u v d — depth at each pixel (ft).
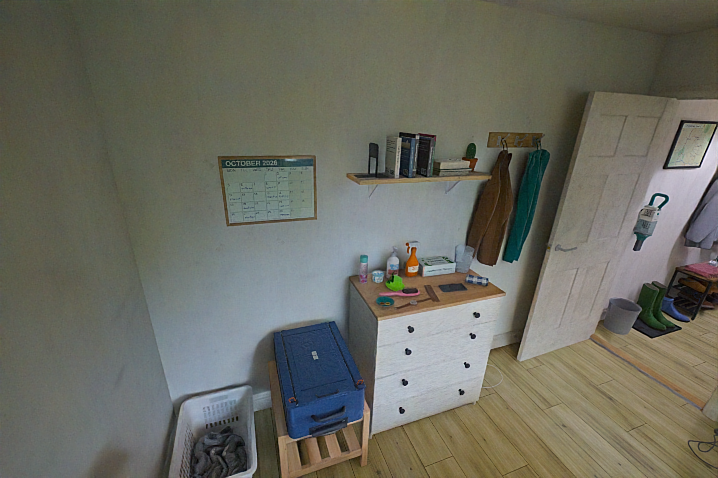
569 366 8.401
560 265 7.610
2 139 2.434
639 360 8.700
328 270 6.267
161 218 4.912
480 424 6.725
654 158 7.500
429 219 6.663
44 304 2.713
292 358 5.431
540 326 8.265
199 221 5.118
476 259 7.551
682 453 6.274
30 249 2.613
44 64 3.099
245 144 4.944
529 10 5.758
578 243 7.577
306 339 5.858
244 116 4.801
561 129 7.014
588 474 5.842
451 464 5.931
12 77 2.622
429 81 5.593
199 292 5.536
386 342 5.444
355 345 6.562
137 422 4.393
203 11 4.197
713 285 10.929
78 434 2.997
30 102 2.820
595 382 7.914
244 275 5.707
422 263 6.537
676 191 9.362
